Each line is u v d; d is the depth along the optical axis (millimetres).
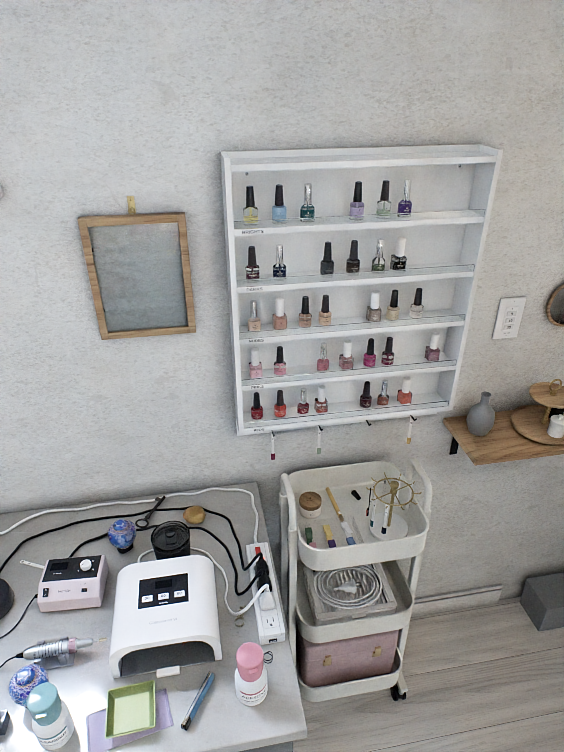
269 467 1492
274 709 980
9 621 1135
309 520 1420
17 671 972
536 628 1928
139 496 1461
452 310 1314
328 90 1035
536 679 1772
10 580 1224
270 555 1283
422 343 1359
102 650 1079
